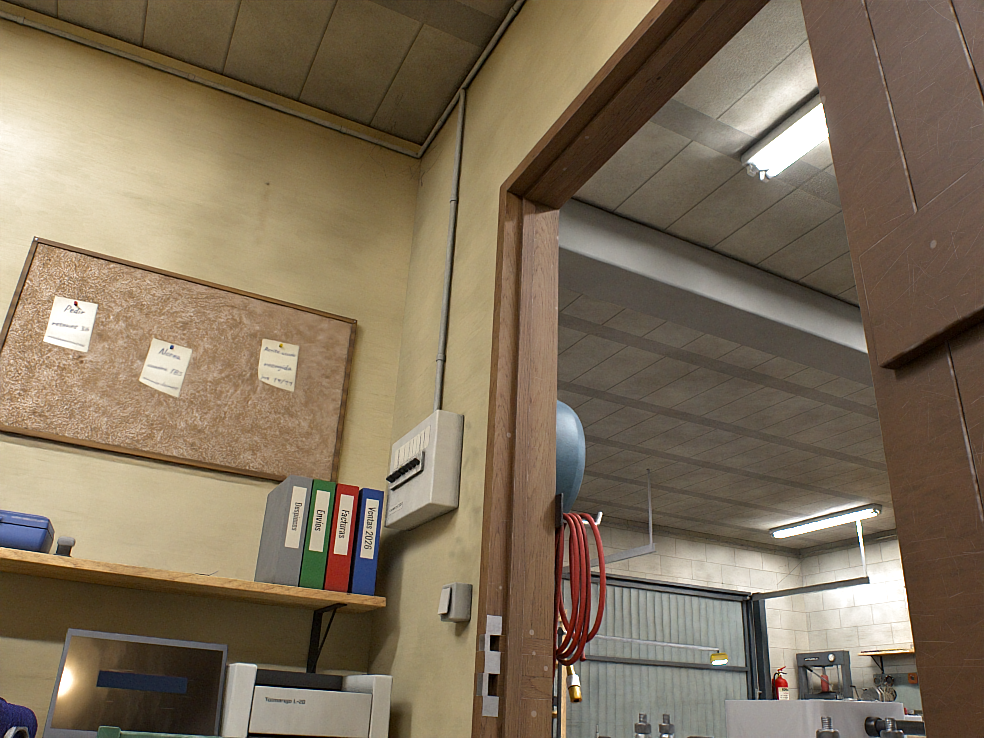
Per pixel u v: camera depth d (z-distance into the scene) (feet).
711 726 23.613
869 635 24.323
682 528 25.445
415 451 5.890
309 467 6.803
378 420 7.326
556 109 5.502
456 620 4.908
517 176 5.894
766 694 24.390
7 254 6.279
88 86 7.144
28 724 4.047
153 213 7.009
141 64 7.489
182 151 7.366
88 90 7.130
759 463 18.780
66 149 6.831
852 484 20.074
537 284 5.846
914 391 2.141
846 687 23.582
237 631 6.096
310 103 8.217
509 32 6.877
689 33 4.493
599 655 22.710
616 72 4.859
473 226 6.551
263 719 4.881
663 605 24.394
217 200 7.356
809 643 26.380
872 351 2.338
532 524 5.089
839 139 2.647
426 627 5.510
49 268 6.355
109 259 6.608
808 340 11.018
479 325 5.906
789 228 9.859
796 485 20.364
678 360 13.650
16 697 5.250
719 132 8.315
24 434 5.824
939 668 1.900
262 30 7.316
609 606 23.467
